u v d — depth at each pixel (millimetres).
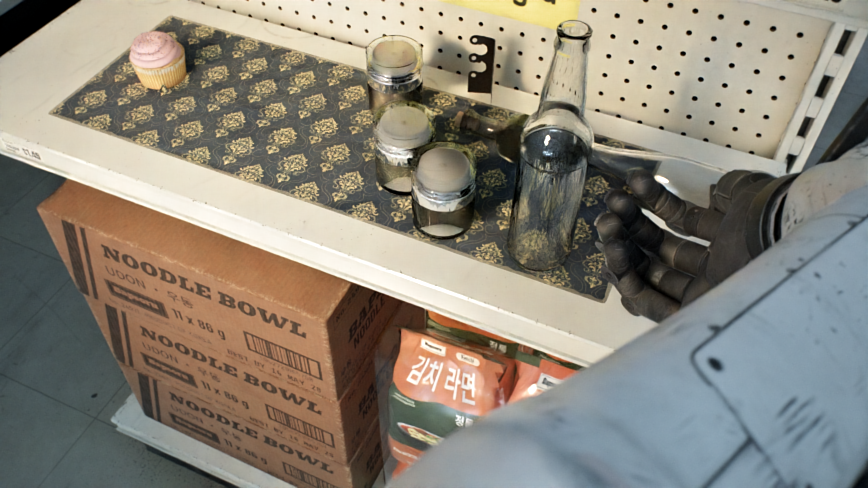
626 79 879
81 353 1725
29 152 874
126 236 991
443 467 155
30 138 858
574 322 698
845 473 204
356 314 994
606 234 585
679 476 169
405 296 761
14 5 2411
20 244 1939
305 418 1114
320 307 919
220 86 923
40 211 1026
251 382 1112
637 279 587
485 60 890
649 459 160
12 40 2483
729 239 450
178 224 1006
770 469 184
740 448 183
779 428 192
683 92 860
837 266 246
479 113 894
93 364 1706
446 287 723
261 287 938
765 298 224
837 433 203
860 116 419
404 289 757
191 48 975
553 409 171
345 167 831
